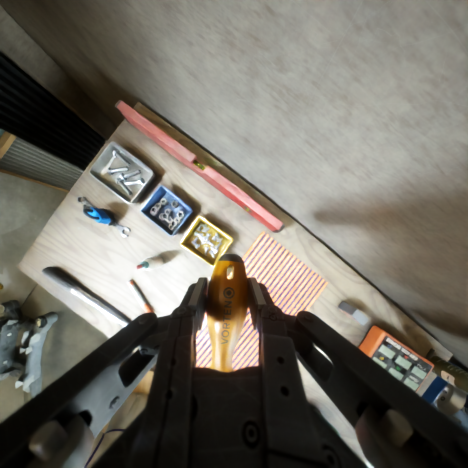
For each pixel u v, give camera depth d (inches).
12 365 48.75
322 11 4.05
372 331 17.81
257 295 3.62
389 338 16.70
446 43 3.29
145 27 8.13
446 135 4.54
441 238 7.59
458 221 6.37
